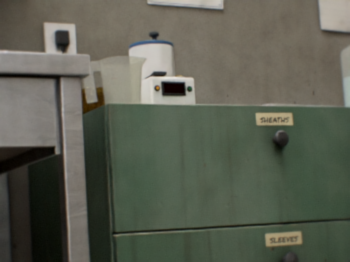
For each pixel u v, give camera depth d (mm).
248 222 1732
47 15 2191
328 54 2584
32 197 2072
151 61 1915
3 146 1493
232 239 1710
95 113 1687
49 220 1952
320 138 1844
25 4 2168
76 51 2213
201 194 1693
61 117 1552
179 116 1695
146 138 1656
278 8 2524
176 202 1665
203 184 1698
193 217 1677
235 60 2429
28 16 2167
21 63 1510
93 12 2251
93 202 1698
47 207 1965
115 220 1603
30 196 2087
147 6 2326
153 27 2325
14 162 1801
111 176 1617
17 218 2080
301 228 1788
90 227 1713
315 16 2583
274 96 2472
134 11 2306
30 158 1696
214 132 1726
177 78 1878
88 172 1722
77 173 1545
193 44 2374
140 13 2313
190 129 1702
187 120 1702
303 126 1828
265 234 1746
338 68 2594
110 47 2258
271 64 2484
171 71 1936
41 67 1526
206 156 1710
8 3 2147
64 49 2164
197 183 1692
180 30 2362
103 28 2257
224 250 1698
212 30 2409
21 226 2081
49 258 1953
